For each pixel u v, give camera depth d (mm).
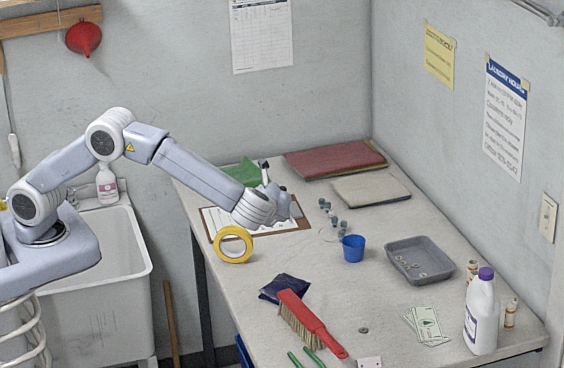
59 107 3049
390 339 2383
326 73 3287
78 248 2218
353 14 3216
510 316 2360
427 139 2962
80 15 2914
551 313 2331
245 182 3117
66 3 2901
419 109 2981
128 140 2000
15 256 2194
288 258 2748
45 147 3096
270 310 2522
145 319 2866
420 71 2918
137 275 2773
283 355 2347
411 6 2888
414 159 3096
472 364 2306
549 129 2220
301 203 3033
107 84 3065
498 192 2547
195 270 3391
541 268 2375
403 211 2957
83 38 2902
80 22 2905
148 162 2009
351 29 3240
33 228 2218
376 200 2985
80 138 2048
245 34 3131
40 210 2164
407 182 3126
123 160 3204
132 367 3596
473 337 2288
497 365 2725
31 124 3045
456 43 2633
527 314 2439
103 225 3164
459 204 2812
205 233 2894
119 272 3253
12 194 2175
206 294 3436
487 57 2461
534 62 2230
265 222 2063
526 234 2427
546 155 2257
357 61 3302
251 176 3190
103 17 2959
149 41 3043
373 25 3233
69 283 3213
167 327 3564
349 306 2521
